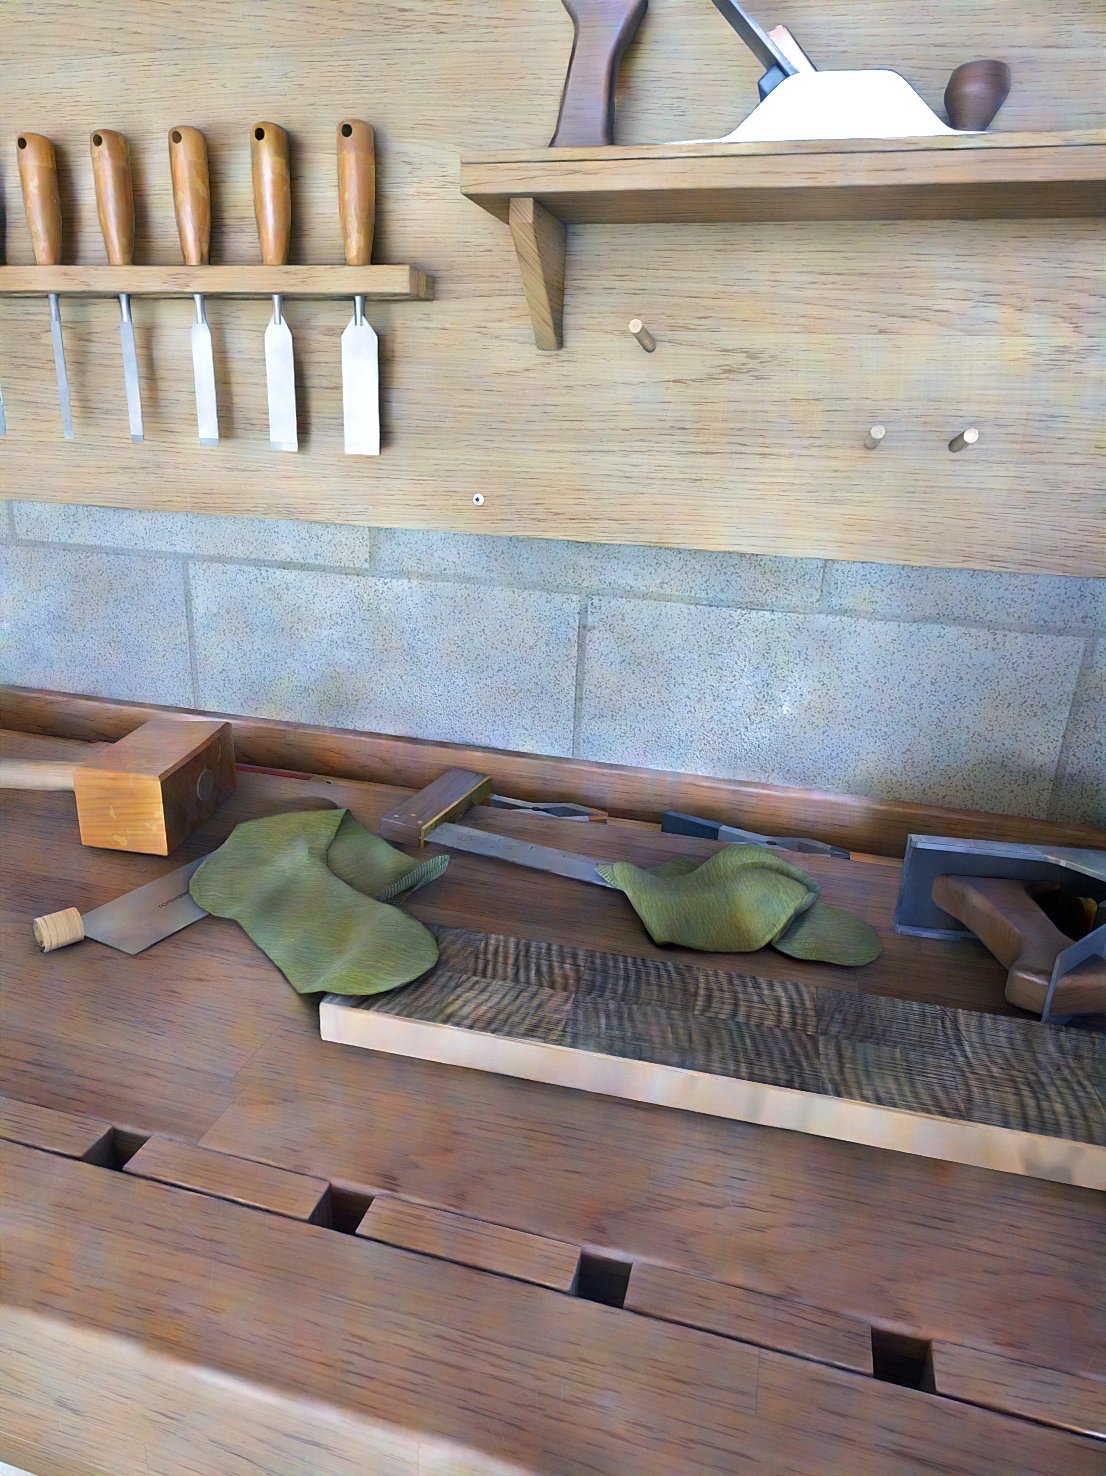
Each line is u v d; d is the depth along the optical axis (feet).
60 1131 1.309
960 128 1.925
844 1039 1.456
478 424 2.564
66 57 2.560
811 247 2.222
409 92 2.355
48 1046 1.479
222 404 2.749
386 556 2.820
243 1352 1.012
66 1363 1.052
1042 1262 1.163
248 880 1.992
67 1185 1.219
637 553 2.614
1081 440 2.195
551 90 2.268
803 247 2.227
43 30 2.554
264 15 2.391
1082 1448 0.950
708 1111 1.383
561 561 2.680
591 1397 0.980
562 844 2.256
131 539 3.042
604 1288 1.171
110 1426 1.067
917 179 1.834
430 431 2.606
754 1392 0.992
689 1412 0.969
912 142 1.818
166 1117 1.342
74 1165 1.251
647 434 2.453
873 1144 1.335
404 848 2.202
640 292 2.353
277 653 3.026
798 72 1.930
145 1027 1.533
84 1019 1.547
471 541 2.734
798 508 2.409
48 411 2.912
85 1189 1.214
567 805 2.678
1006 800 2.551
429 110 2.355
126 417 2.846
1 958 1.706
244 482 2.807
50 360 2.856
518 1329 1.050
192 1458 1.042
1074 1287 1.130
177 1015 1.567
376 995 1.519
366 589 2.872
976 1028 1.496
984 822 2.504
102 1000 1.598
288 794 2.484
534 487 2.576
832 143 1.853
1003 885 1.818
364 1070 1.453
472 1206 1.211
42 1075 1.415
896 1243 1.181
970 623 2.437
